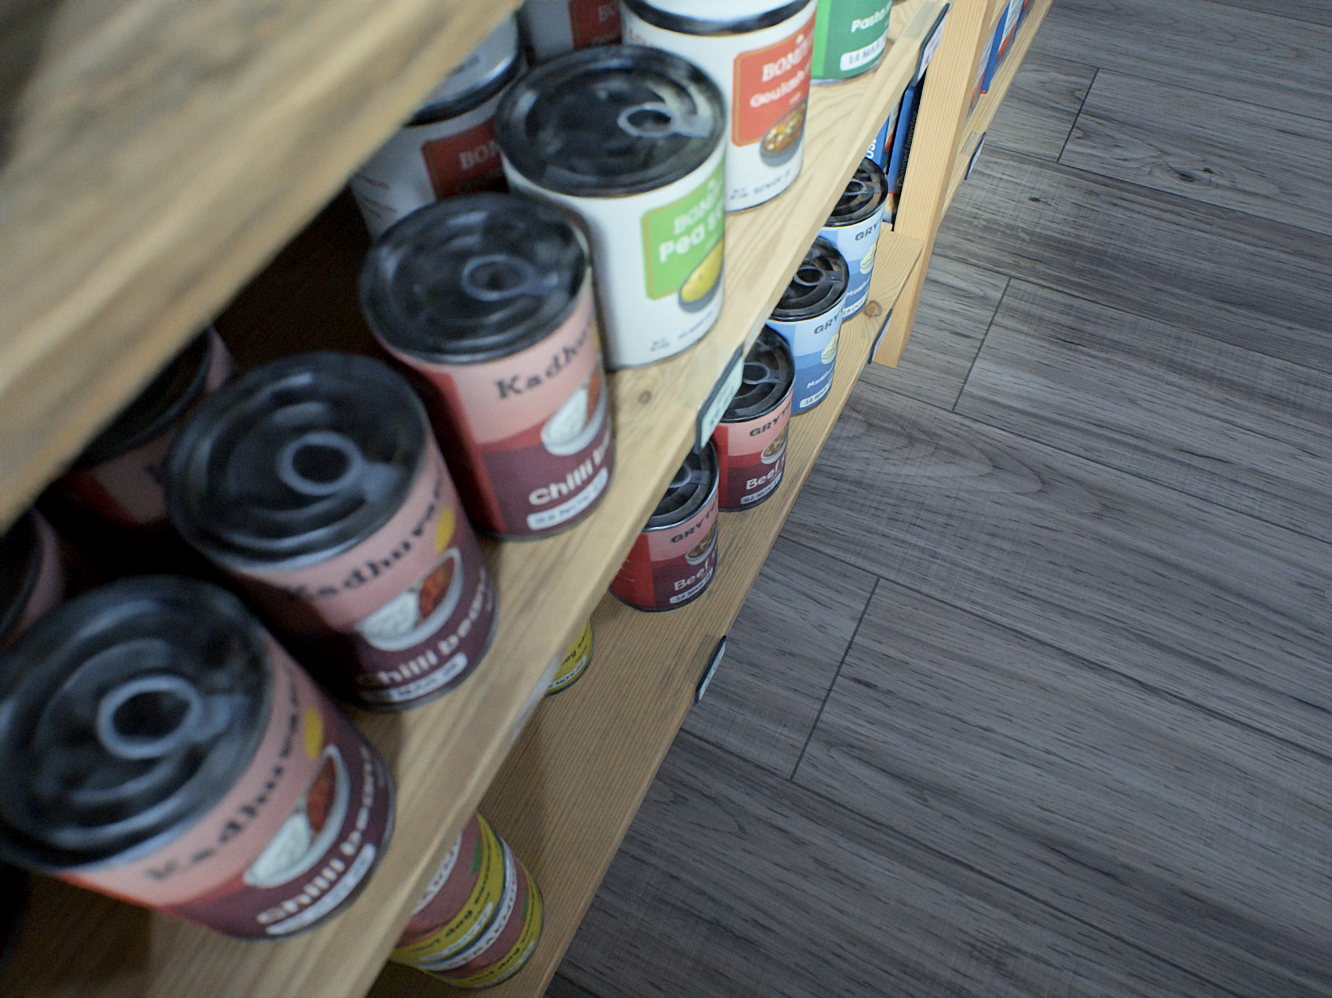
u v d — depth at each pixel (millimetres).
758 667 842
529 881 542
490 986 550
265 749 229
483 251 311
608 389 414
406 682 323
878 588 878
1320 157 1160
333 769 269
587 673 654
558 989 713
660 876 752
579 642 619
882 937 722
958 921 726
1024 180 1160
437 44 170
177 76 151
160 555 315
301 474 266
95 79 152
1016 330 1035
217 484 266
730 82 407
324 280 457
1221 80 1246
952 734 803
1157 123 1206
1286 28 1299
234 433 275
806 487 939
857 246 739
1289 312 1032
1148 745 791
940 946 717
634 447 397
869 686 828
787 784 786
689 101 367
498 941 487
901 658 840
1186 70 1260
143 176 138
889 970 710
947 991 701
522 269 304
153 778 222
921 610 864
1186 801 766
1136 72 1262
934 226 870
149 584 247
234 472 268
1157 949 710
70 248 131
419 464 263
